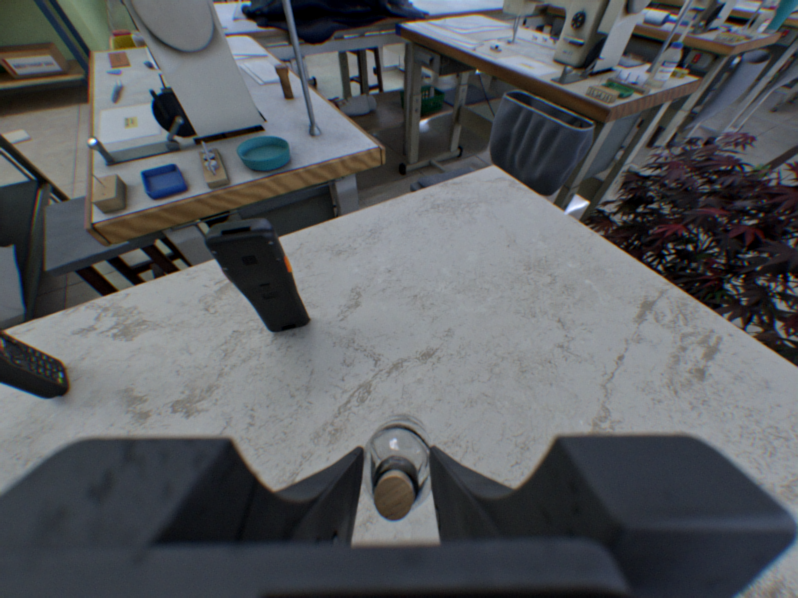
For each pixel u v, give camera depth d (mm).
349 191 688
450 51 1166
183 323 357
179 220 504
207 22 488
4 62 2178
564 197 1094
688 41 1399
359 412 299
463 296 395
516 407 306
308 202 703
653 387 324
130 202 484
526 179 1009
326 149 612
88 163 553
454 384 320
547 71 976
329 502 74
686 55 1582
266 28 1237
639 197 832
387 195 1801
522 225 492
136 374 316
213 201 512
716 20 1442
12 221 1319
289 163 574
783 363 347
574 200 1825
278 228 708
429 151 2158
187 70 531
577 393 317
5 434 277
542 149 904
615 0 840
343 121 698
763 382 331
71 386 307
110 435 279
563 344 354
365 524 244
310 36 1241
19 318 970
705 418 305
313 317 368
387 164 2027
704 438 293
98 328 349
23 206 1386
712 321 381
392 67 3202
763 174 678
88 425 284
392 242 457
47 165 1897
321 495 70
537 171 952
